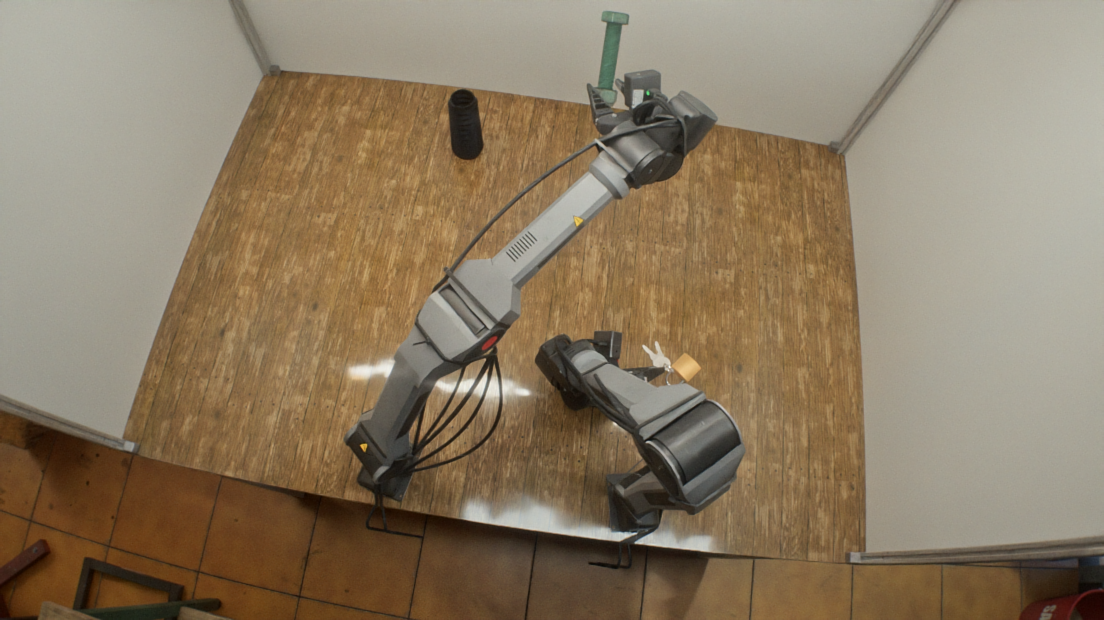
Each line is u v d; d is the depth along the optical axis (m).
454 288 0.686
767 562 1.760
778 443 1.017
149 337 1.003
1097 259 0.563
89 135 0.773
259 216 1.121
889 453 0.940
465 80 1.241
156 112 0.920
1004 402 0.689
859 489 0.993
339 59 1.216
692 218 1.172
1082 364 0.569
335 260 1.096
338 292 1.073
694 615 1.694
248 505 1.731
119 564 1.628
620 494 0.831
